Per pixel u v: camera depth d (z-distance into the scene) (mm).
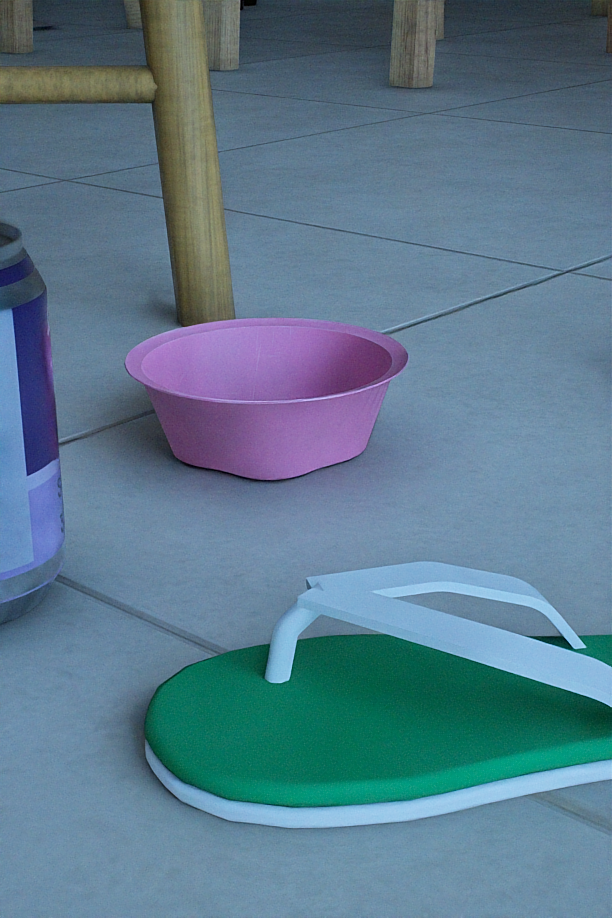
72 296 813
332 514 528
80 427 616
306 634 443
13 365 421
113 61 1910
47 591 465
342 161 1200
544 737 366
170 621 452
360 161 1199
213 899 328
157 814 358
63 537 462
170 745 365
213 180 729
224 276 748
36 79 712
